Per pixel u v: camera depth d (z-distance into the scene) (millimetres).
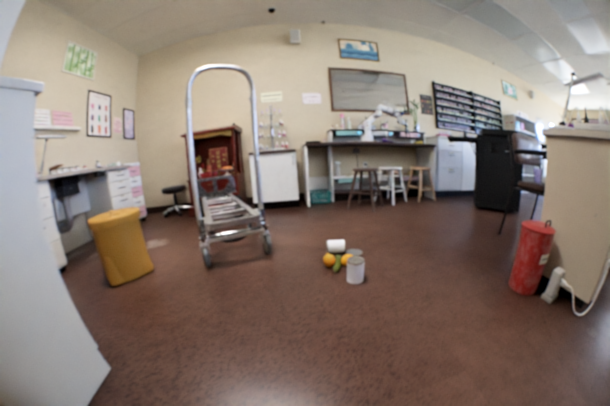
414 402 359
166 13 1539
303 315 769
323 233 1659
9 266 160
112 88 1883
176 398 387
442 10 1588
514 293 625
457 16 1593
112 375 390
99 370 360
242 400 416
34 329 189
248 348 608
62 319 295
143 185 2840
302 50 2501
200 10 1707
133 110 2440
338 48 2511
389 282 929
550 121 2843
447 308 679
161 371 467
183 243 1592
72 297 724
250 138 2799
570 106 2354
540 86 2414
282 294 914
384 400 388
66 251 1334
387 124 2709
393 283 917
